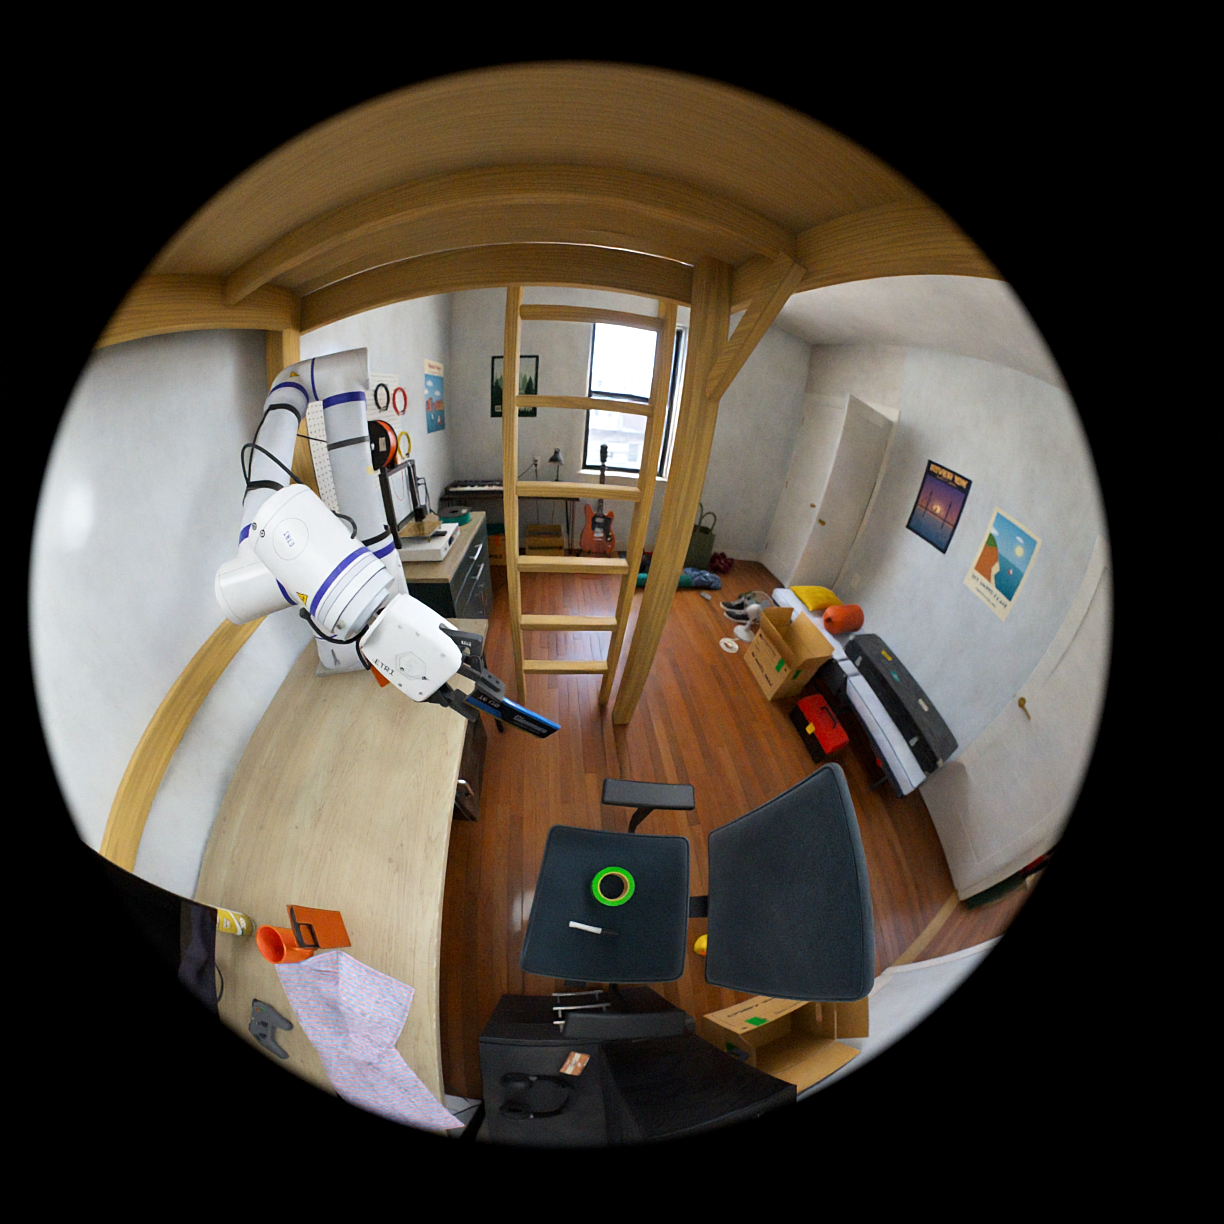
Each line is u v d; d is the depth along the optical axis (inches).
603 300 68.10
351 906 11.54
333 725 24.61
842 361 58.17
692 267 18.10
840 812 10.95
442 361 71.45
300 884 11.11
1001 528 19.08
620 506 115.82
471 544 59.63
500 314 69.59
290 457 14.55
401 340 45.92
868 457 57.43
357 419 21.03
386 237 10.55
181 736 10.25
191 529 13.44
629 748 56.07
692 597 101.72
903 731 36.82
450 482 99.49
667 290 20.37
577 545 124.85
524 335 75.22
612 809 45.73
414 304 44.63
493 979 20.19
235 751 17.82
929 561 44.54
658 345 26.82
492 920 28.52
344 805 18.42
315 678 28.90
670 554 37.07
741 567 125.09
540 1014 12.72
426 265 16.68
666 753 55.09
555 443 99.85
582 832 28.63
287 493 8.24
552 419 94.45
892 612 58.97
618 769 52.27
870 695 47.59
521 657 54.00
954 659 35.30
